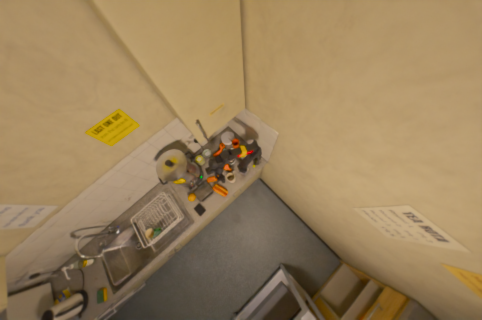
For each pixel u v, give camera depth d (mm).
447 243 398
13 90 386
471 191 278
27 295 923
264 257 1737
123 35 292
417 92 253
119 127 710
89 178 786
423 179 346
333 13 272
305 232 1784
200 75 502
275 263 1697
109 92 576
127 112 689
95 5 248
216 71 537
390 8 211
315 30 319
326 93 410
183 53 408
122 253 1271
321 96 430
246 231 1878
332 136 504
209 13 375
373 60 275
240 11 435
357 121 392
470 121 220
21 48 348
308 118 538
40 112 464
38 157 545
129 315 1650
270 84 573
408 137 315
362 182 534
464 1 157
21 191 578
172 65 411
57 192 703
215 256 1807
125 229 1190
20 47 345
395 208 481
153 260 1072
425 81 235
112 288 1022
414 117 282
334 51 319
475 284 401
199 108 618
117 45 490
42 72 406
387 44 243
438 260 469
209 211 1166
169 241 1111
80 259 1135
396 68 255
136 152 895
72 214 861
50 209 734
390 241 630
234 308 1571
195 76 492
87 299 1004
